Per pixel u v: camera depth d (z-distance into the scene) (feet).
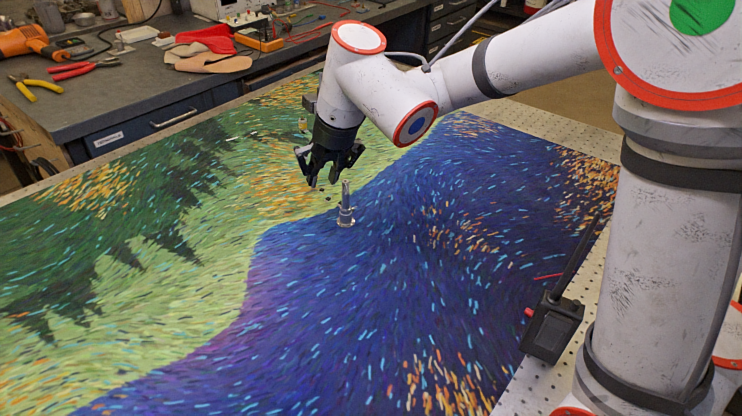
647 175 1.057
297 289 2.676
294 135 4.009
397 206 3.282
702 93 0.872
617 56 0.959
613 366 1.371
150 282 2.700
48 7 5.499
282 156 3.755
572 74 1.662
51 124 4.019
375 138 4.000
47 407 2.124
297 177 3.533
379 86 1.973
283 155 3.766
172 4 6.284
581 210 3.284
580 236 3.072
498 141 3.995
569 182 3.544
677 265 1.102
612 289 1.283
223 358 2.324
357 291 2.672
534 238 3.049
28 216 3.130
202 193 3.358
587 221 3.192
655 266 1.135
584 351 1.493
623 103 1.038
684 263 1.092
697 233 1.046
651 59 0.913
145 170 3.567
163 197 3.314
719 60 0.832
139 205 3.240
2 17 5.906
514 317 2.551
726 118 0.879
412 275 2.776
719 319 1.076
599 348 1.415
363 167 3.654
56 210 3.183
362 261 2.858
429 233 3.068
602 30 0.961
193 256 2.867
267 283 2.707
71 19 6.012
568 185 3.513
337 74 2.109
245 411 2.117
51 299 2.595
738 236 0.987
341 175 3.564
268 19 6.254
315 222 3.133
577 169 3.682
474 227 3.123
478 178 3.565
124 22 6.174
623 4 0.912
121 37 5.244
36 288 2.654
